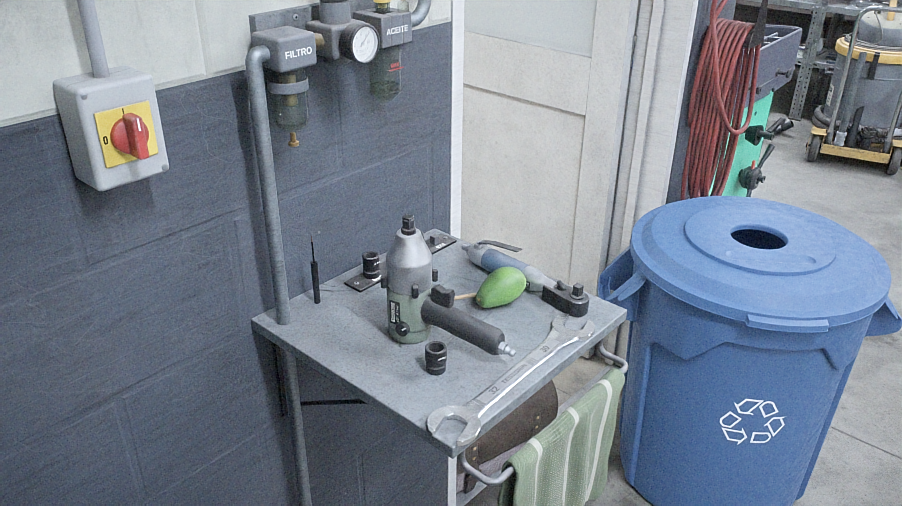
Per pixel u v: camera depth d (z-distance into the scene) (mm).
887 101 3999
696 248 1764
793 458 1850
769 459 1822
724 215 1901
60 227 904
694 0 1963
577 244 2450
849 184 3945
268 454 1313
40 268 902
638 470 2041
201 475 1209
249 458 1280
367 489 1577
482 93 2508
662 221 1891
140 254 996
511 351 1058
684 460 1888
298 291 1236
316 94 1129
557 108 2328
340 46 1027
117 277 982
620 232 2375
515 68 2363
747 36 2006
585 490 1169
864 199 3784
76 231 921
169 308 1058
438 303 1084
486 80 2459
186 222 1033
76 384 989
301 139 1136
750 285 1628
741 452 1810
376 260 1257
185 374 1118
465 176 2700
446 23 1291
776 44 2783
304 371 1311
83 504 1059
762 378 1692
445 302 1076
